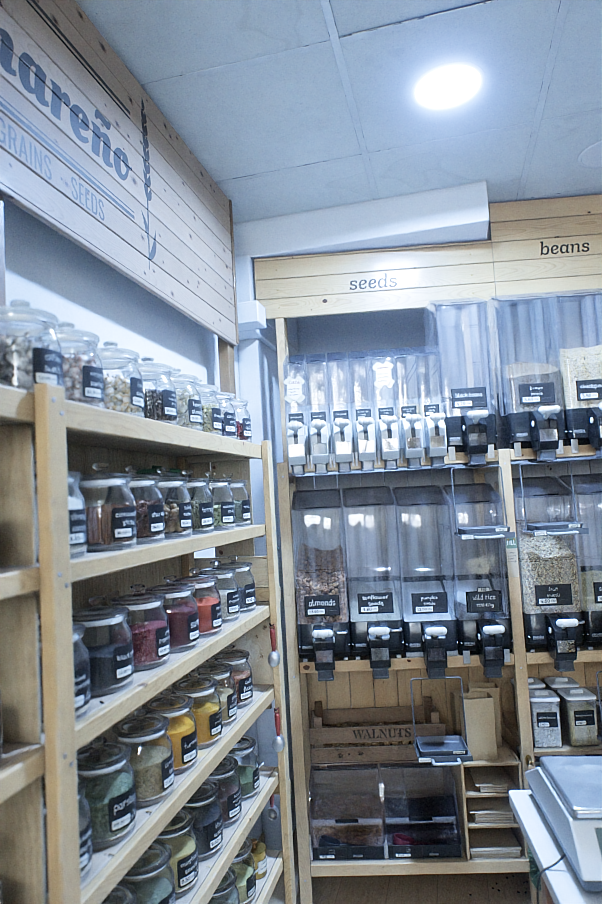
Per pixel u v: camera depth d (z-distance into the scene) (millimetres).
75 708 993
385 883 2461
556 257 2690
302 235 2712
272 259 2766
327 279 2743
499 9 1627
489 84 1928
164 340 2133
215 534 1583
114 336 1808
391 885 2446
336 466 2411
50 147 1363
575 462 2803
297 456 2301
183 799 1302
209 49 1712
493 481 2821
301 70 1817
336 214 2679
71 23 1485
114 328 1811
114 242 1607
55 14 1419
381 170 2406
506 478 2366
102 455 1644
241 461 2076
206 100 1929
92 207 1513
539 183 2582
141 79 1817
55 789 879
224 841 1571
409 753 2540
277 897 2412
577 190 2659
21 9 1298
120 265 1621
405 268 2725
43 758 886
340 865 2317
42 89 1349
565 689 2431
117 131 1665
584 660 2309
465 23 1670
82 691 1009
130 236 1693
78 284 1646
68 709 910
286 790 1940
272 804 2020
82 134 1493
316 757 2558
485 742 2347
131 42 1670
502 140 2245
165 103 1932
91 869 1034
